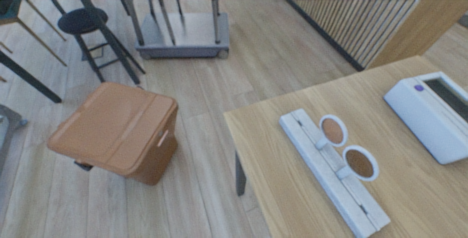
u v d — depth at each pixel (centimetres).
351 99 47.5
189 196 105.1
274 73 159.5
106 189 106.2
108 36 113.8
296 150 39.6
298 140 38.2
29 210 99.7
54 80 150.0
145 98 84.6
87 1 97.1
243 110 45.0
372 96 48.2
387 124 43.7
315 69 163.3
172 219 98.8
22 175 109.4
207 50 156.6
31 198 102.9
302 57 171.5
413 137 41.9
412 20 116.5
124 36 183.0
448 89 42.7
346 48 159.5
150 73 156.4
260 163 37.9
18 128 126.0
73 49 170.9
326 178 34.0
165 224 97.5
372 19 134.3
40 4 211.8
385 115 45.0
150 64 162.3
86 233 94.7
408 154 39.7
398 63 55.4
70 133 74.3
